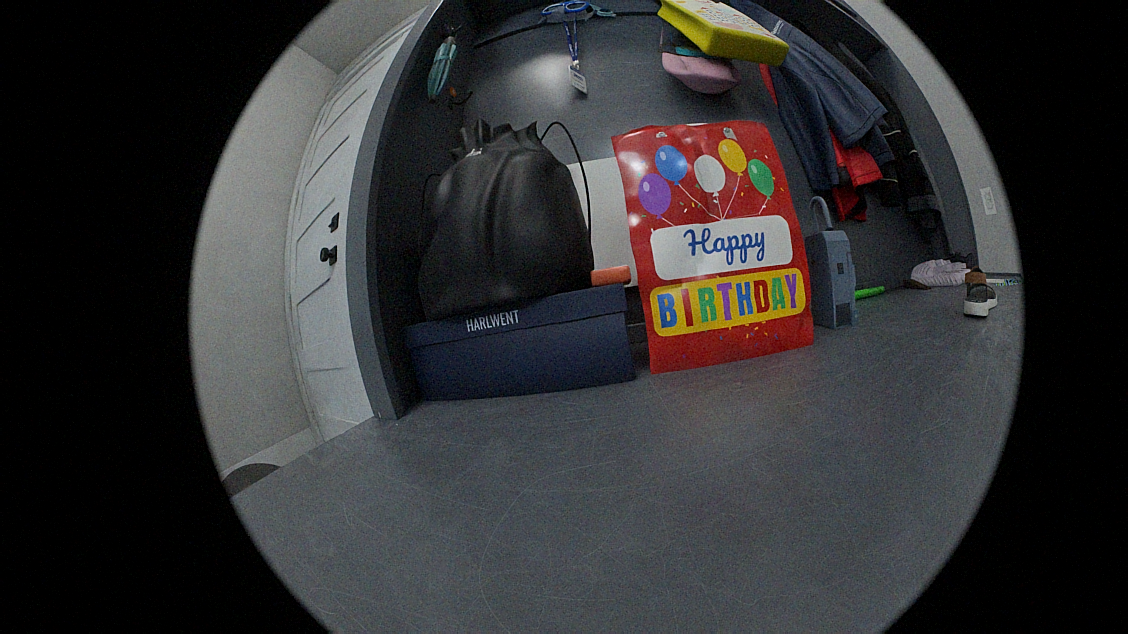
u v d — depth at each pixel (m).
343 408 0.590
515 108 0.450
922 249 0.423
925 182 0.243
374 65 0.419
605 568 0.061
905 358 0.115
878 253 0.448
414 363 0.277
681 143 0.252
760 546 0.053
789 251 0.240
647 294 0.283
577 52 0.393
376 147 0.180
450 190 0.241
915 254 0.430
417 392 0.298
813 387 0.153
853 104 0.220
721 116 0.438
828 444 0.088
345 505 0.063
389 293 0.268
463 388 0.279
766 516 0.066
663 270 0.270
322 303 0.549
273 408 0.364
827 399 0.129
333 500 0.060
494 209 0.235
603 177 0.456
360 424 0.190
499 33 0.393
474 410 0.243
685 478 0.108
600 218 0.455
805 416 0.123
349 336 0.518
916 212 0.358
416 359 0.277
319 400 0.602
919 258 0.430
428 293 0.264
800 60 0.272
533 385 0.278
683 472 0.113
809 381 0.165
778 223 0.236
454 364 0.277
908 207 0.377
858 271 0.459
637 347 0.448
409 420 0.214
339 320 0.537
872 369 0.133
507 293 0.247
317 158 0.483
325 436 0.613
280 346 0.506
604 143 0.457
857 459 0.066
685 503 0.090
